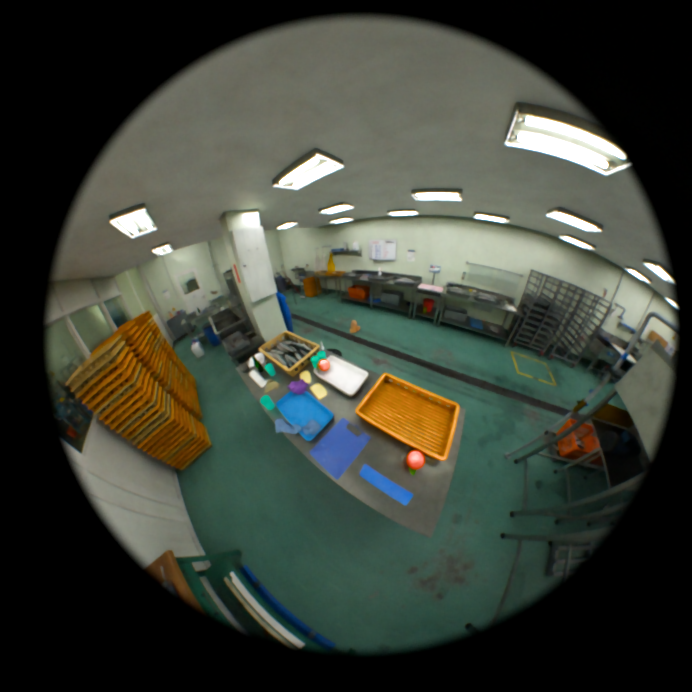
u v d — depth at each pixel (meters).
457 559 0.379
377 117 0.361
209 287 4.269
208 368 2.352
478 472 0.976
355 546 0.604
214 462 1.027
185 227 1.063
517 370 1.988
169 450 0.693
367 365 2.451
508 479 0.805
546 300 1.871
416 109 0.278
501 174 0.604
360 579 0.360
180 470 0.780
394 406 0.945
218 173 0.516
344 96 0.226
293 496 0.937
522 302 2.441
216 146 0.290
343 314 4.090
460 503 0.786
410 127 0.413
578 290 1.420
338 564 0.467
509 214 1.413
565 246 1.316
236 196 0.969
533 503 0.492
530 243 1.814
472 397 1.750
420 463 0.566
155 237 0.789
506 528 0.438
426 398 0.957
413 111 0.294
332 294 5.626
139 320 0.931
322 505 0.897
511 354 2.349
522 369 1.984
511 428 1.245
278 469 1.139
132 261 0.832
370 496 0.515
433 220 2.812
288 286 7.409
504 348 2.529
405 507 0.456
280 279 4.752
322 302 4.960
